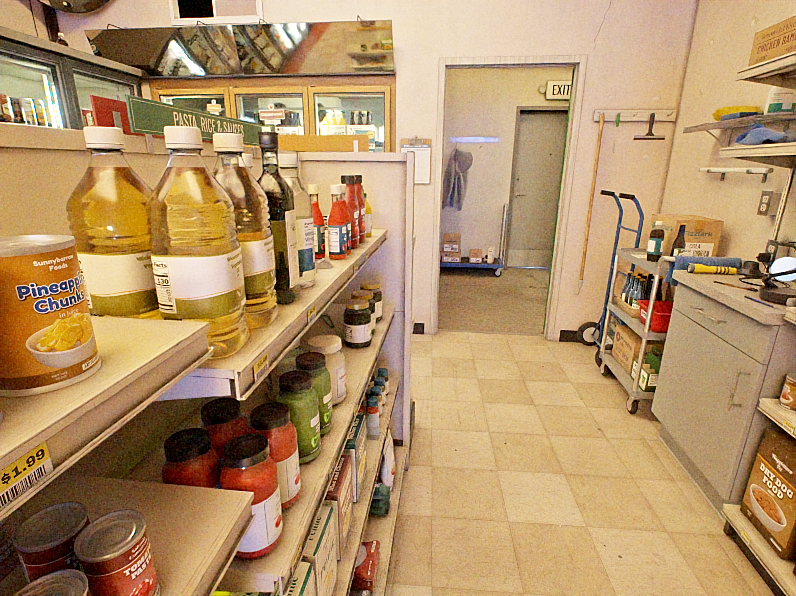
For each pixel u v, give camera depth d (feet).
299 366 2.810
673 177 9.682
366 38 9.543
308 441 2.629
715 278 6.072
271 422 2.158
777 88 6.125
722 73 8.051
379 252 5.764
